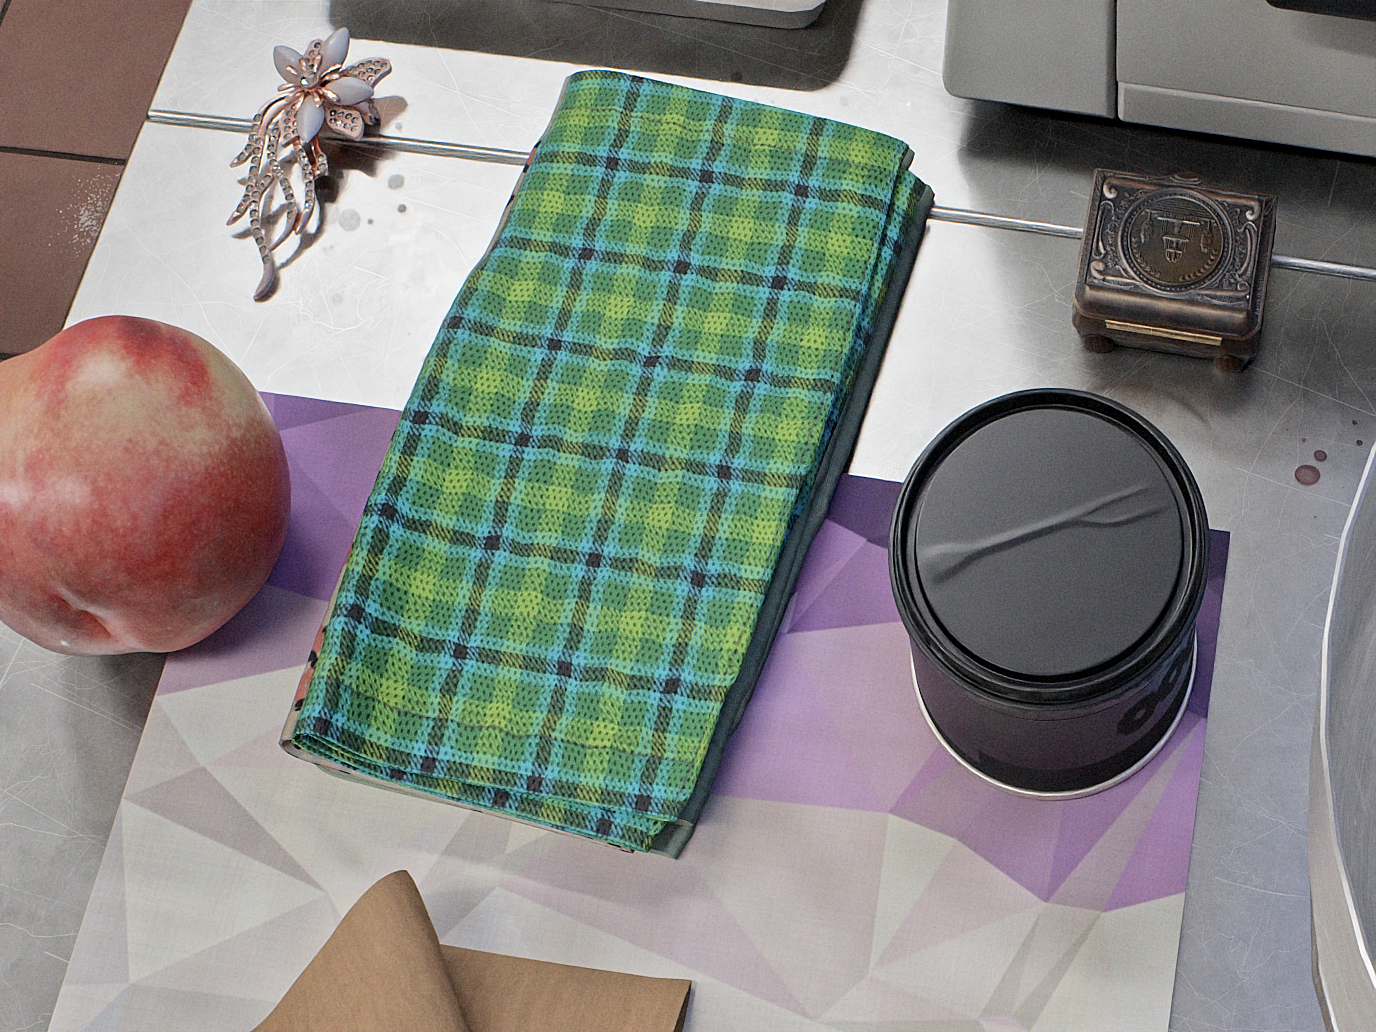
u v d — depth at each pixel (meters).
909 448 0.602
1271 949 0.546
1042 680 0.511
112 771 0.566
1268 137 0.623
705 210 0.612
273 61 0.657
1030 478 0.529
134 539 0.514
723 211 0.612
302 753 0.552
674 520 0.571
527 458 0.578
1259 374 0.610
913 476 0.529
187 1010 0.537
